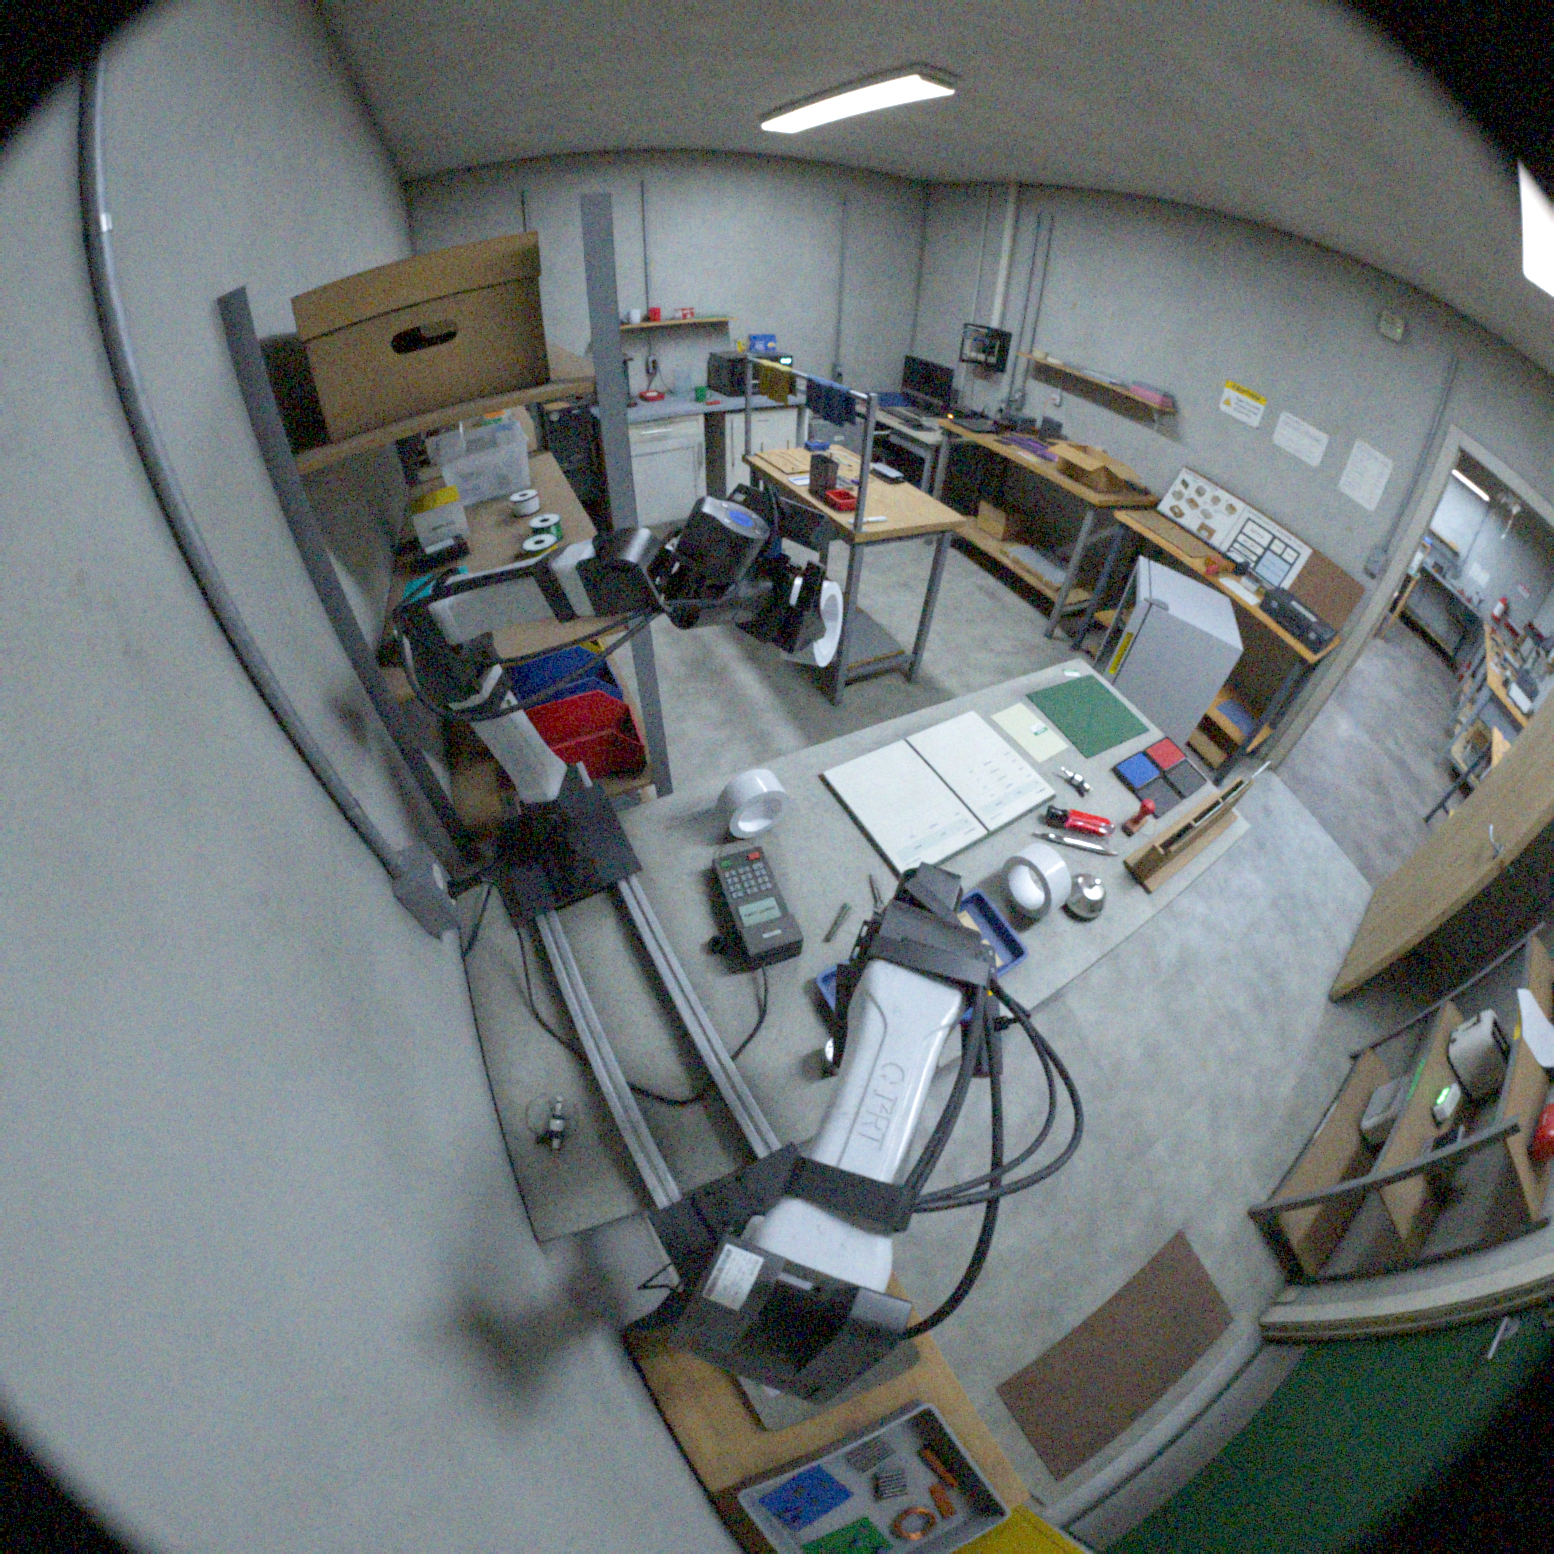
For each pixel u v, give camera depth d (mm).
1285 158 484
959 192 2489
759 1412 497
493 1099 655
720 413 3213
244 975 271
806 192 2544
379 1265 254
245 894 303
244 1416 76
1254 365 1604
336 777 491
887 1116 250
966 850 922
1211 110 476
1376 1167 691
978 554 3656
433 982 627
